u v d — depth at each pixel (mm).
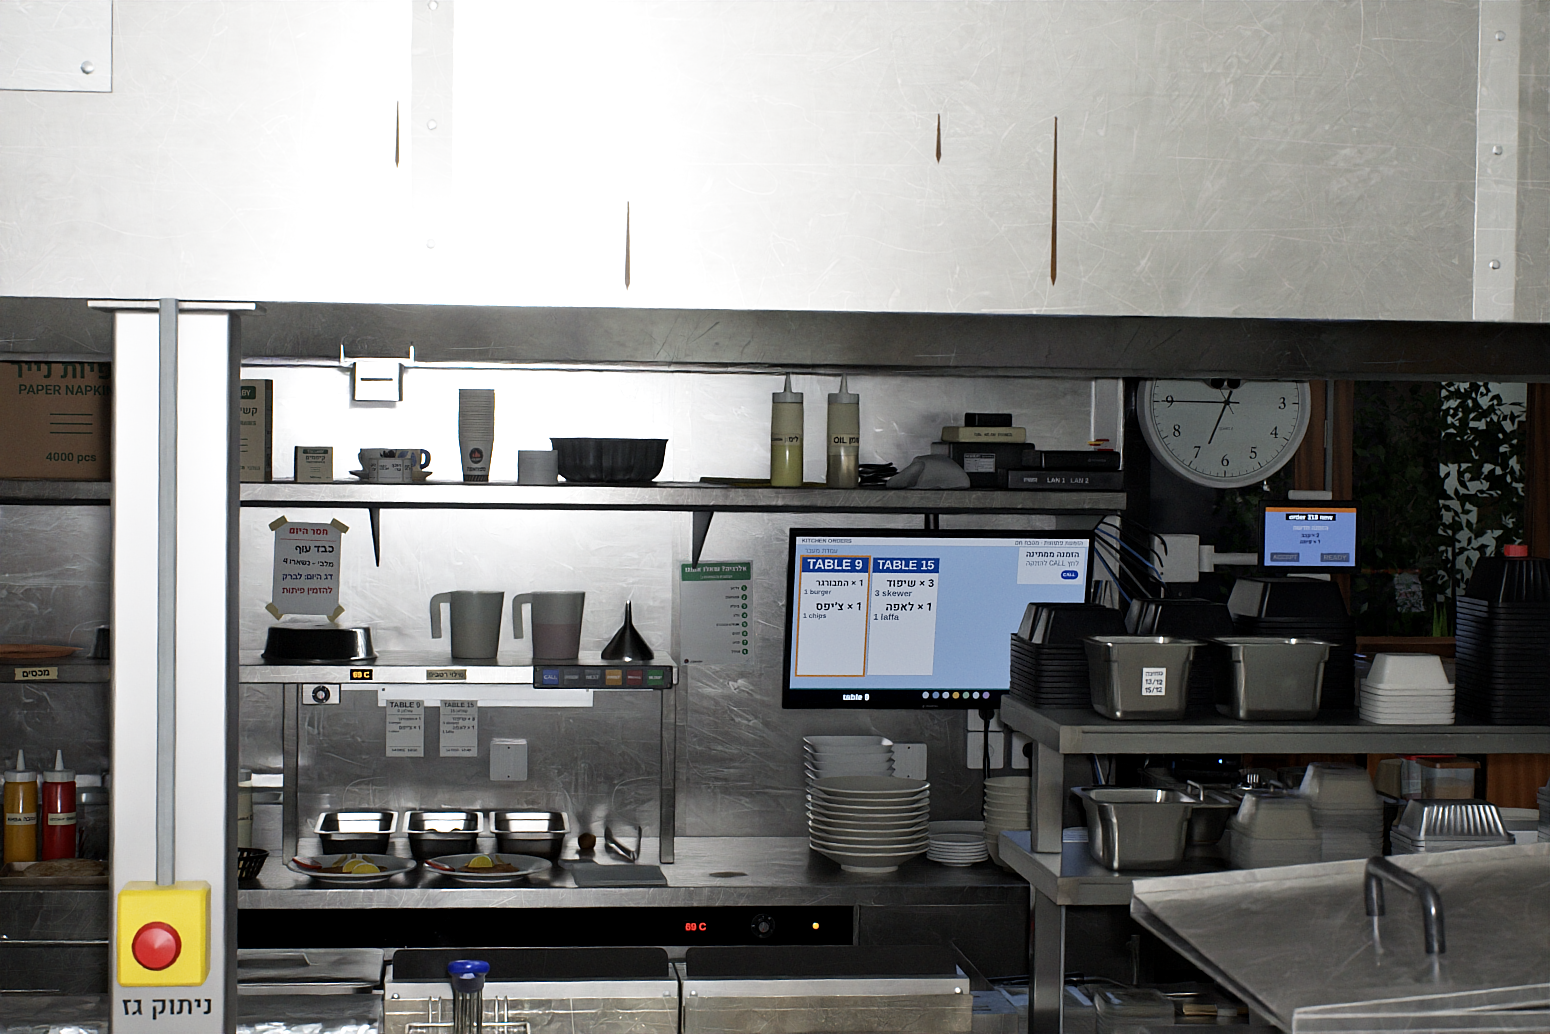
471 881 5753
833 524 6432
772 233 2372
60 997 3869
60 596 6252
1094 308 2404
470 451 5878
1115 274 2405
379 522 6304
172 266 2320
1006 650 5997
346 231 2334
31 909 5581
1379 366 3994
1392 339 3973
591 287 2357
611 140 2355
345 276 2335
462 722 5982
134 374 2329
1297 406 6462
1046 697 4030
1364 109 2423
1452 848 3899
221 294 2325
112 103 2310
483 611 6224
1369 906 1748
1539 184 2442
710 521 5968
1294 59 2415
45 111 2305
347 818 6292
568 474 6080
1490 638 3906
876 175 2380
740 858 6108
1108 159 2401
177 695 2343
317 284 2333
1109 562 6475
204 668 2344
